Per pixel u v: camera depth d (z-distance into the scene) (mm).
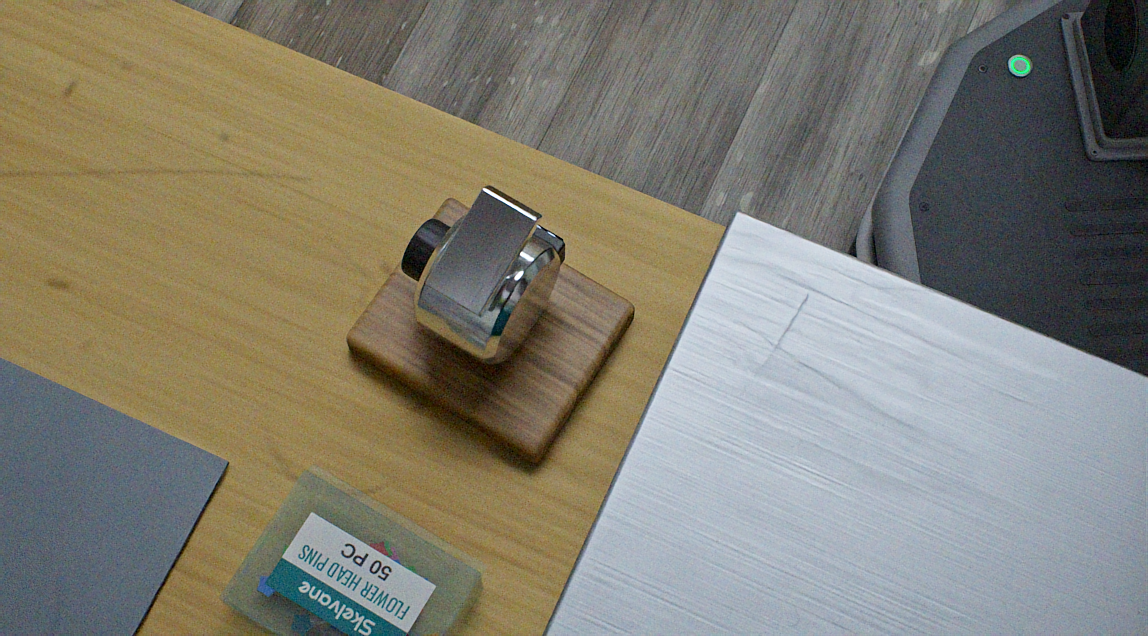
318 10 1633
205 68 617
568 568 544
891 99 1603
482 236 503
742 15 1639
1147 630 333
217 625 535
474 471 557
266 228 591
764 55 1621
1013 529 341
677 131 1585
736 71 1613
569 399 553
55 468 551
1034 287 1240
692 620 333
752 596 335
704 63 1616
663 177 1565
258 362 571
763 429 349
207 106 611
